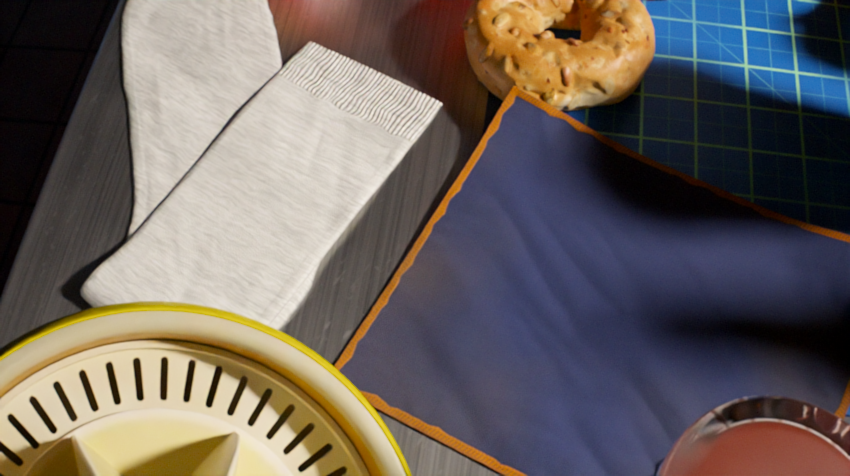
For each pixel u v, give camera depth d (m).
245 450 0.291
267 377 0.299
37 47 1.717
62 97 1.654
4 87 1.673
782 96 0.467
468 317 0.412
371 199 0.448
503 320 0.411
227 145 0.459
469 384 0.398
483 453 0.385
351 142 0.461
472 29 0.463
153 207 0.447
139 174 0.457
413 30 0.498
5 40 1.730
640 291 0.415
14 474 0.273
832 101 0.465
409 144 0.460
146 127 0.470
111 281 0.420
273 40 0.495
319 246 0.431
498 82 0.454
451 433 0.390
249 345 0.282
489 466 0.383
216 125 0.469
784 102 0.465
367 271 0.429
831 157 0.448
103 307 0.280
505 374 0.399
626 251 0.425
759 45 0.484
